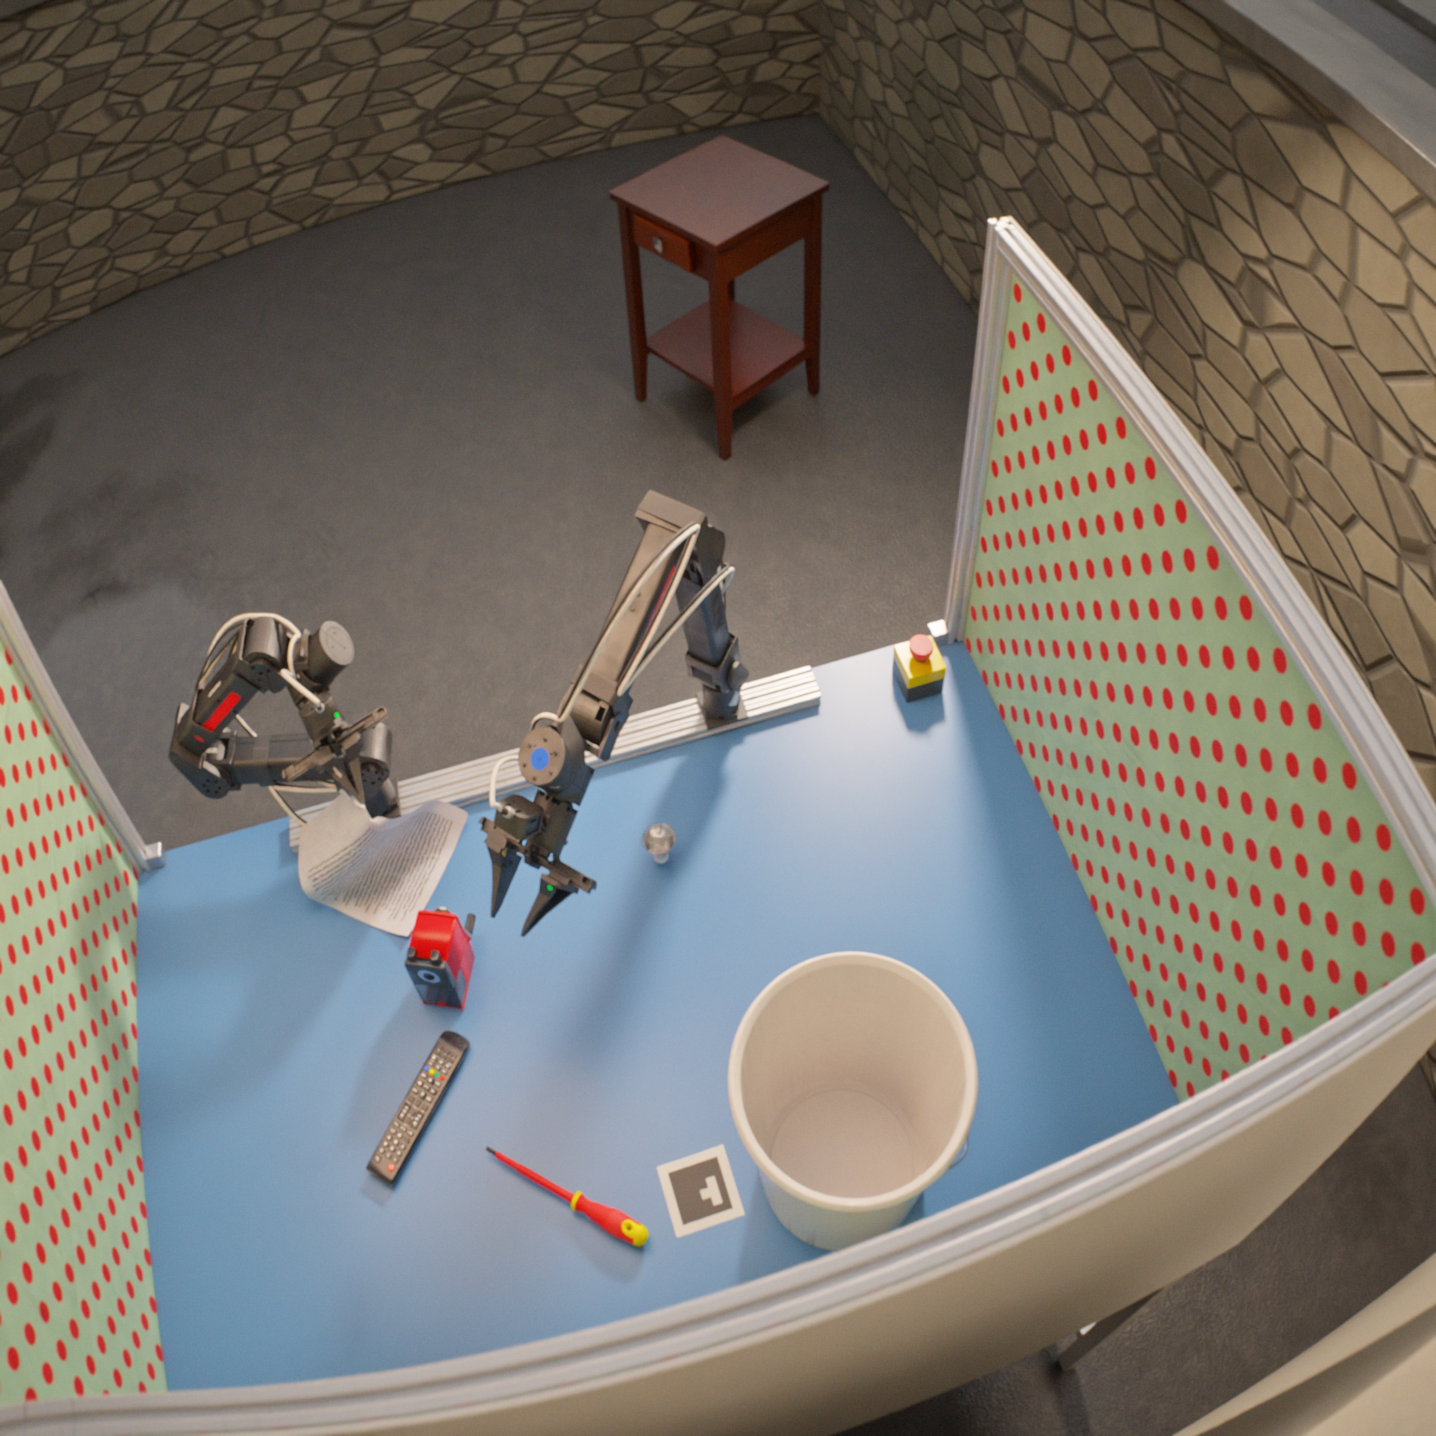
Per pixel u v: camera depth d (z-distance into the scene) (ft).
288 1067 4.822
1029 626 5.327
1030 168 10.808
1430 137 5.505
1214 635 3.748
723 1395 2.413
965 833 5.497
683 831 5.563
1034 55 9.999
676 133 16.336
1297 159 6.757
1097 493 4.382
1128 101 8.692
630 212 10.564
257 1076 4.788
